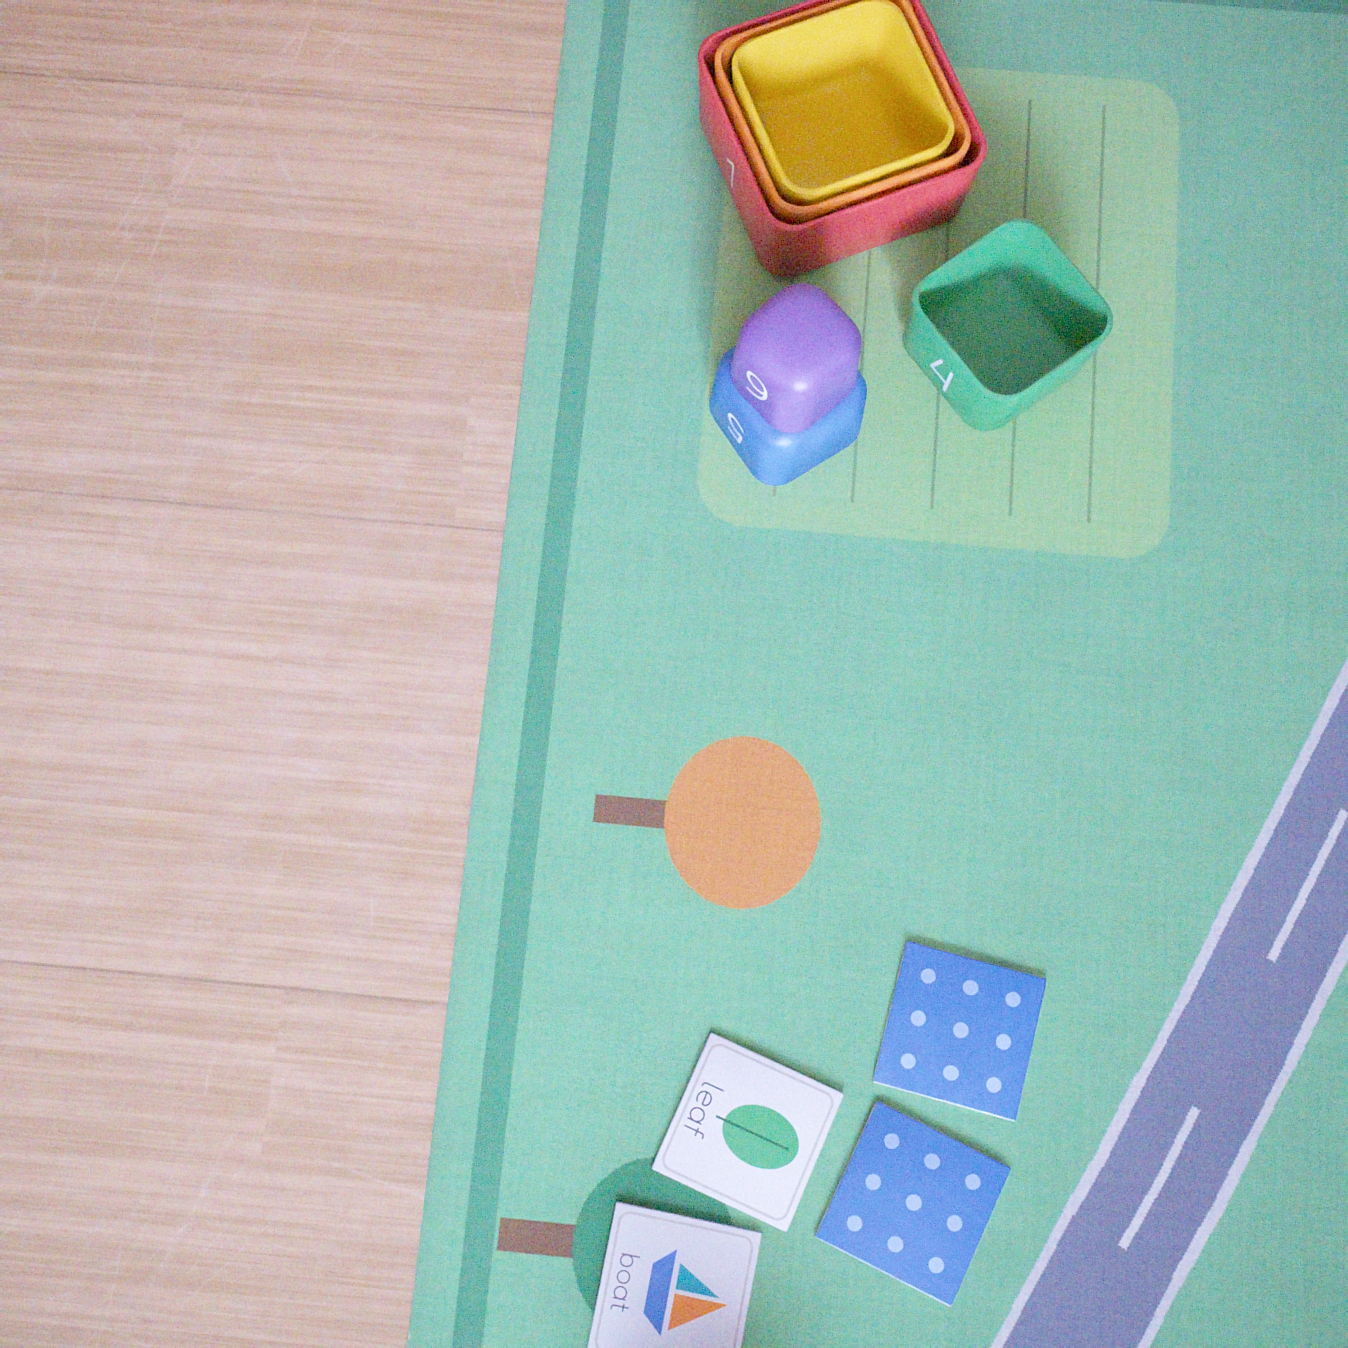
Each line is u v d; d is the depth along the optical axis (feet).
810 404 1.855
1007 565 2.033
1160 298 2.109
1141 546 2.036
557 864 1.959
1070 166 2.152
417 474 2.086
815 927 1.938
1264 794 1.965
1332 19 2.194
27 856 1.985
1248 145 2.155
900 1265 1.846
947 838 1.959
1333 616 2.012
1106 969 1.922
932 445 2.069
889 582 2.030
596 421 2.083
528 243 2.155
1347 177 2.142
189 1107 1.917
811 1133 1.879
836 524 2.048
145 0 2.244
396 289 2.143
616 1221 1.861
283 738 2.013
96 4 2.244
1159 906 1.937
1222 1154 1.874
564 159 2.170
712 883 1.951
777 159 1.968
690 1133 1.881
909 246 2.130
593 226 2.143
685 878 1.953
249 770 2.005
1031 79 2.181
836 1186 1.873
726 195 2.150
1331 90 2.171
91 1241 1.885
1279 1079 1.892
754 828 1.965
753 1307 1.845
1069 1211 1.863
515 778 1.984
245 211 2.171
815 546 2.042
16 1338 1.863
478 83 2.208
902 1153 1.873
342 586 2.055
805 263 2.075
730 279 2.124
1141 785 1.970
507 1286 1.854
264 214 2.170
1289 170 2.146
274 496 2.082
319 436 2.099
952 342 2.090
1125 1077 1.895
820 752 1.984
